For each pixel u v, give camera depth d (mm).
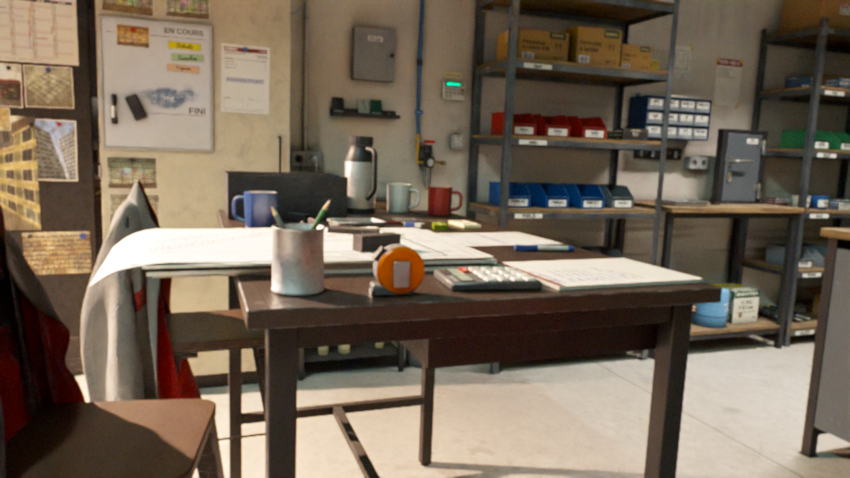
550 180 3782
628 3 3274
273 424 864
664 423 1099
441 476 2257
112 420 1125
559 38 3260
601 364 3545
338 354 3244
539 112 3692
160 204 2770
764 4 4127
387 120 3394
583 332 1062
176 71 2705
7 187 2862
